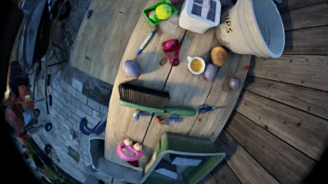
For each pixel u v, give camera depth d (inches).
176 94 16.63
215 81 17.43
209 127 18.14
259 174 5.54
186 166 18.36
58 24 35.56
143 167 16.02
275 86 12.10
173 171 14.83
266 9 9.94
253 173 6.70
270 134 9.06
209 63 17.01
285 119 7.60
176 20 15.71
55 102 38.52
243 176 7.87
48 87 36.79
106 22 41.78
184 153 11.38
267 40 12.02
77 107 42.11
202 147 14.30
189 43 16.30
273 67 13.61
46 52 23.55
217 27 15.76
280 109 9.40
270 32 11.28
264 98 13.79
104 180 47.24
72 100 41.34
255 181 4.98
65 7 31.70
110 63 43.80
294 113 6.33
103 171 22.24
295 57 8.53
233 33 11.96
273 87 12.50
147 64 15.67
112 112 15.38
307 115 3.67
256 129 12.45
